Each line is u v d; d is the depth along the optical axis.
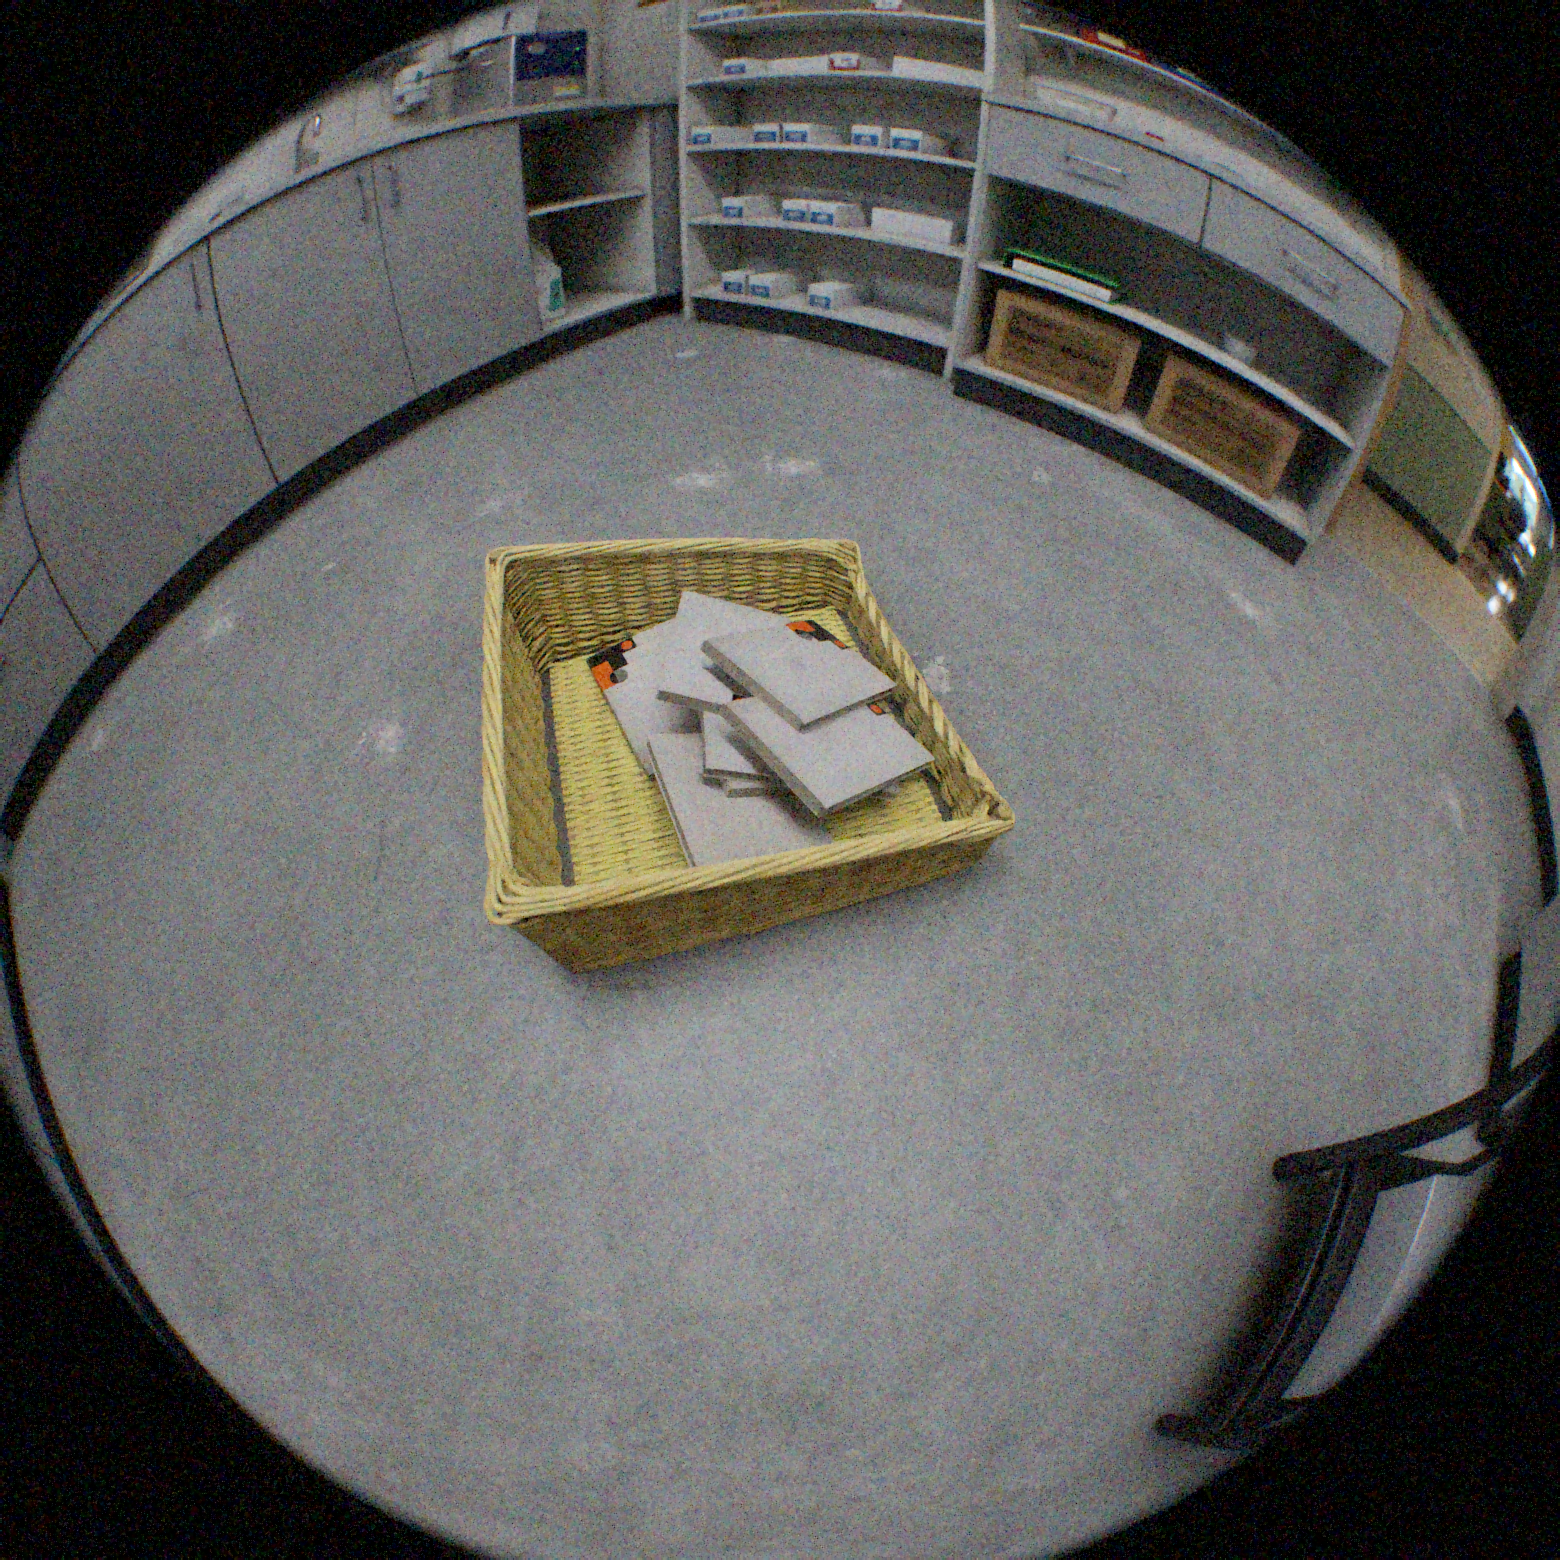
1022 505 1.081
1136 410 1.225
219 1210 0.379
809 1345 0.399
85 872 0.588
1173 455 1.101
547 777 0.708
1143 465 1.209
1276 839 0.688
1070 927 0.628
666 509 1.023
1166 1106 0.512
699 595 0.775
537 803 0.622
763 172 1.327
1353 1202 0.291
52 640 0.582
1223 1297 0.369
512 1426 0.315
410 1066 0.526
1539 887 0.587
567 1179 0.481
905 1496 0.277
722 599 0.825
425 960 0.590
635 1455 0.313
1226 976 0.587
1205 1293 0.379
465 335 1.194
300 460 1.024
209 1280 0.309
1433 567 1.396
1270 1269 0.373
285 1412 0.206
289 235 0.586
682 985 0.592
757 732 0.582
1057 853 0.677
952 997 0.588
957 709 0.788
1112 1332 0.376
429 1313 0.380
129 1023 0.478
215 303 0.560
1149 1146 0.490
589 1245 0.447
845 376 1.414
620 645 0.795
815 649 0.734
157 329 0.450
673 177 1.283
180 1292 0.265
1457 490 1.223
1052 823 0.699
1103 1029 0.564
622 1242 0.451
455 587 0.914
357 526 1.046
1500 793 0.753
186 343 0.557
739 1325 0.410
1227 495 1.109
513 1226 0.449
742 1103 0.531
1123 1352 0.358
